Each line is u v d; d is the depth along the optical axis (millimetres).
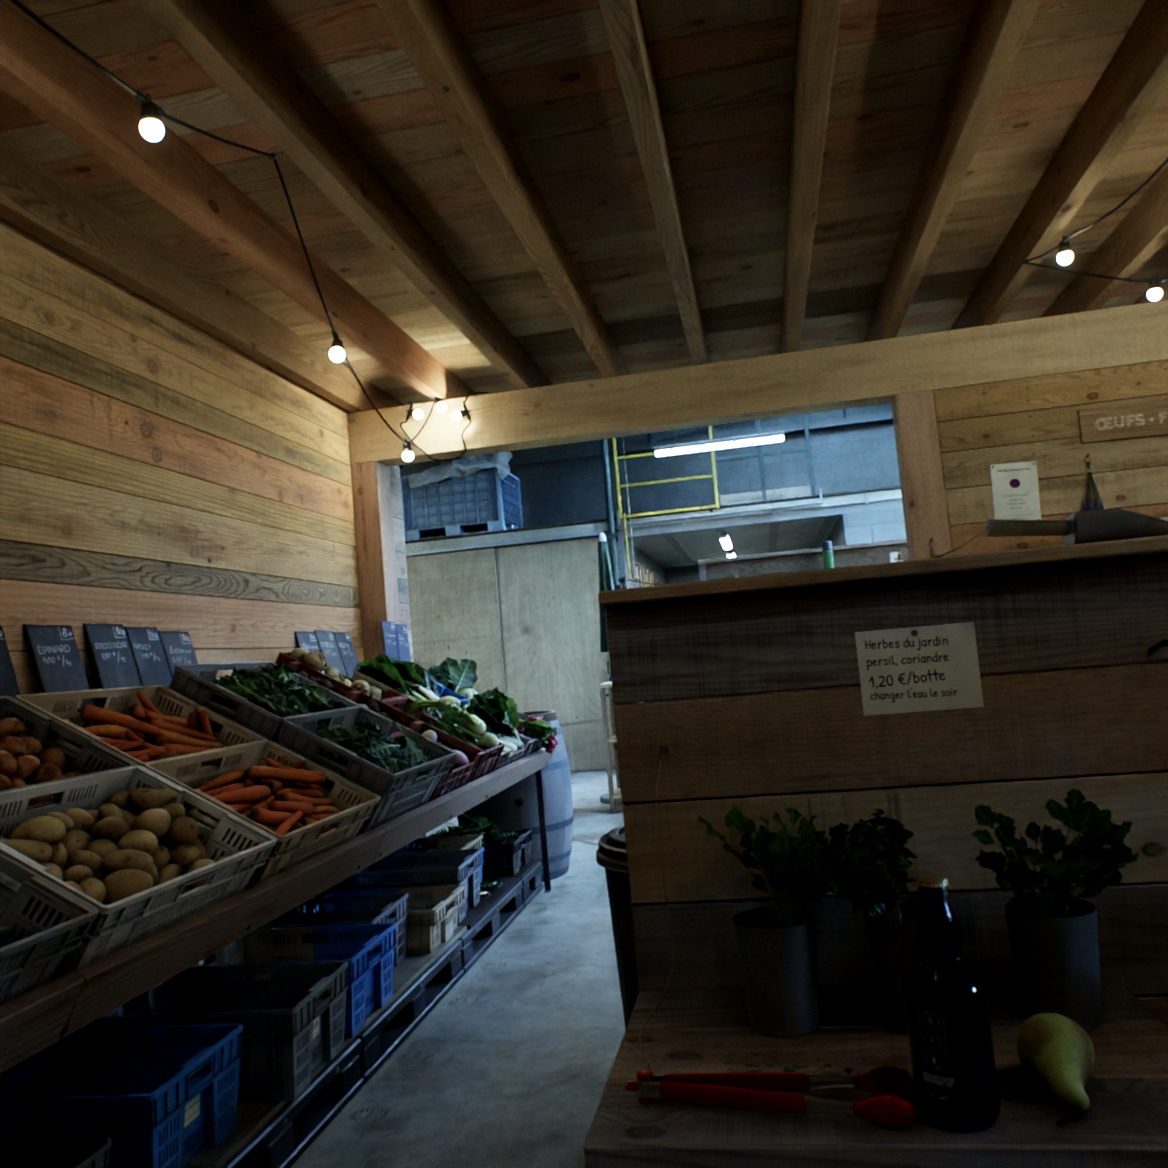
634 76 2443
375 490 5255
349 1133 2679
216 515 3920
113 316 3394
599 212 3613
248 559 4132
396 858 4597
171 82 2625
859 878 1100
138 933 1825
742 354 5539
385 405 5639
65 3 2294
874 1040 1080
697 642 1317
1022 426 4673
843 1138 875
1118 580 1226
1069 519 1248
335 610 4926
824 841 1149
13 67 2223
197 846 2195
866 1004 1186
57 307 3116
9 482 2840
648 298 4535
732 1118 930
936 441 4740
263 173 3132
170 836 2137
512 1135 2587
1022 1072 973
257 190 3236
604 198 3506
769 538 12202
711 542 12098
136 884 1875
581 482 15558
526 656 10870
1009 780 1247
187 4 2100
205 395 3927
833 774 1274
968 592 1257
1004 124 3230
